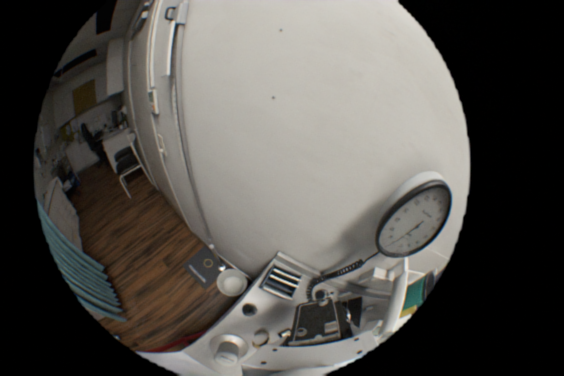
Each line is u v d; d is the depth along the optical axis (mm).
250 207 384
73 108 839
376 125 127
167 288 738
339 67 124
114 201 1344
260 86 208
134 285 603
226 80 240
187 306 648
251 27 154
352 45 94
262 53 174
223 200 467
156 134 652
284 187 277
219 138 331
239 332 188
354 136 155
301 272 370
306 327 90
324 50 122
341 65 121
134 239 1034
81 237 571
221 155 356
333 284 299
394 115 101
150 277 763
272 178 286
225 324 209
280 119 217
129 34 562
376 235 123
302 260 361
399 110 93
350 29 79
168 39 212
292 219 304
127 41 659
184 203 890
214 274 978
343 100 144
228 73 229
